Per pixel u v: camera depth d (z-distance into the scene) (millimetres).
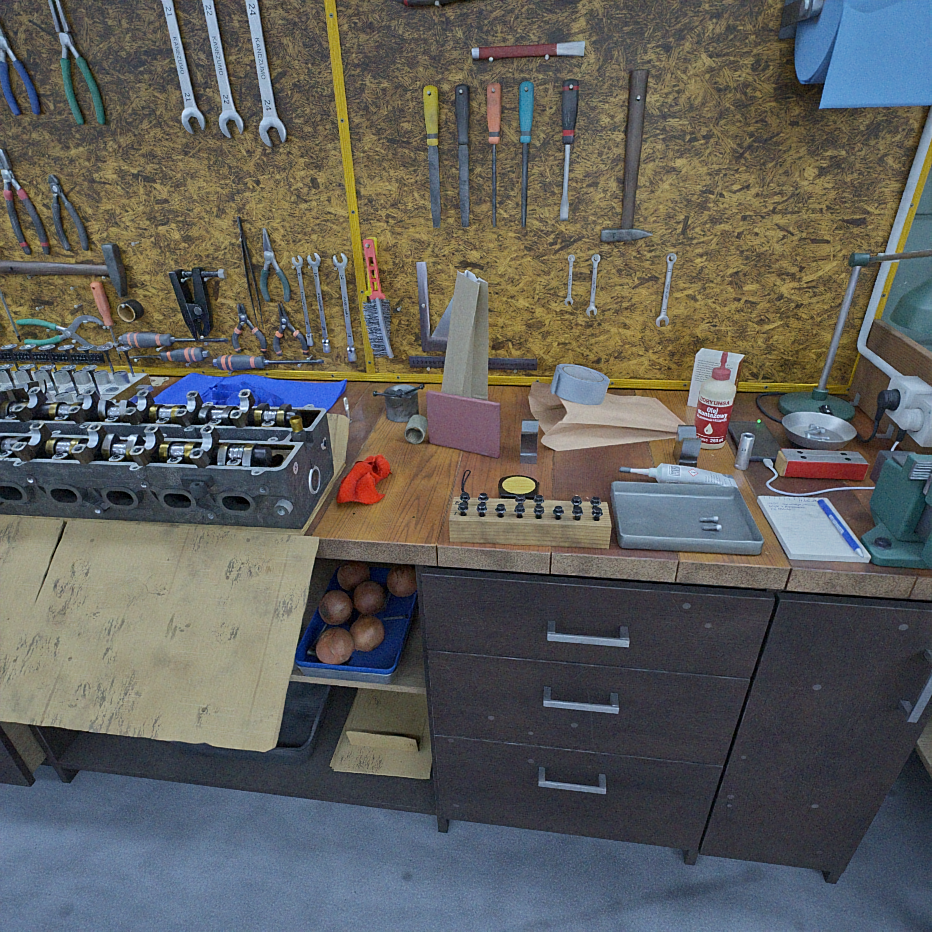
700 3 1025
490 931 1230
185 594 905
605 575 889
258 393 1353
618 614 967
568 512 900
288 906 1280
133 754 1499
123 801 1489
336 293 1372
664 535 905
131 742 1529
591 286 1285
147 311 1462
